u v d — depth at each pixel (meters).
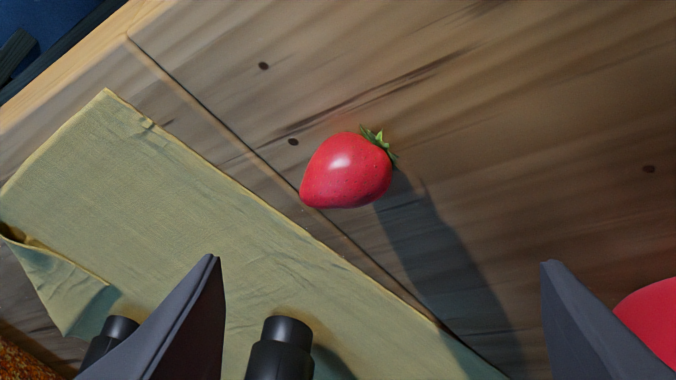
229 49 0.196
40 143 0.269
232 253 0.272
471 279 0.230
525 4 0.153
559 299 0.092
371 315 0.266
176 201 0.261
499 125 0.180
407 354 0.278
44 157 0.271
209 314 0.110
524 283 0.221
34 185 0.291
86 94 0.236
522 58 0.163
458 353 0.262
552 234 0.201
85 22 1.177
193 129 0.228
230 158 0.231
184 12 0.193
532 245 0.208
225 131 0.224
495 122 0.180
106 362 0.089
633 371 0.074
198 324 0.104
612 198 0.183
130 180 0.262
